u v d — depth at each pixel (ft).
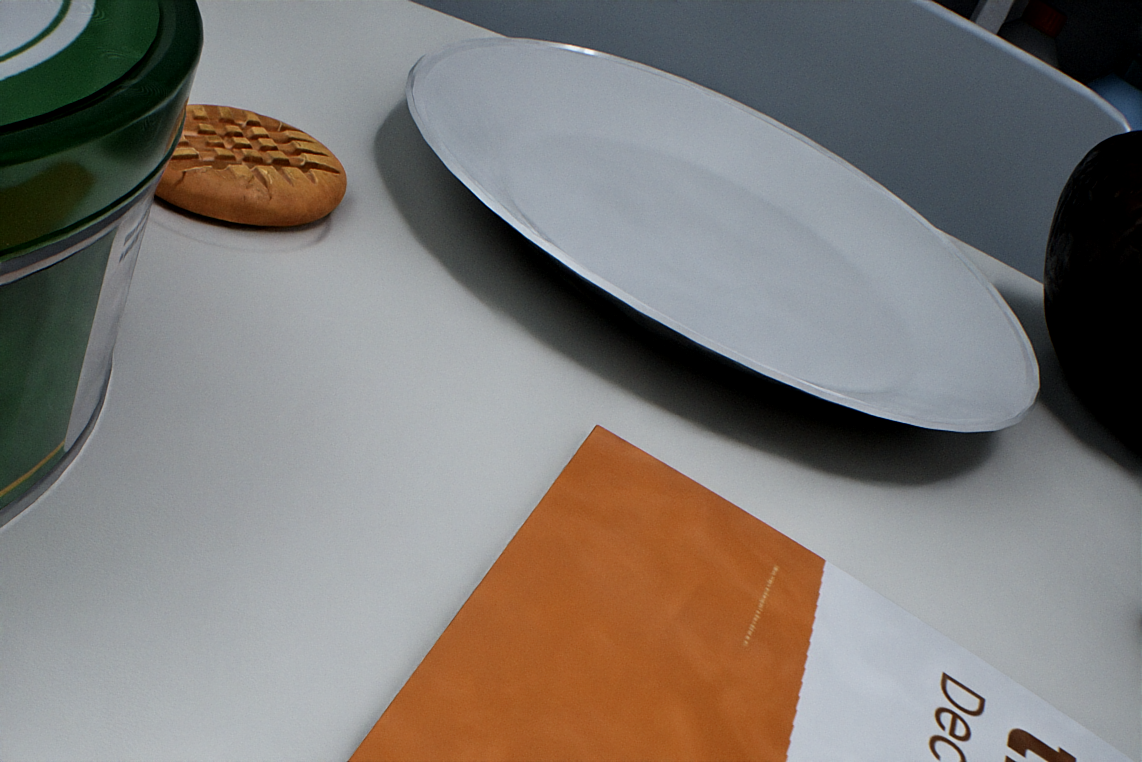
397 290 1.142
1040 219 1.845
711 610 0.952
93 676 0.760
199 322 1.021
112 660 0.772
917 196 1.869
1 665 0.745
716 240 1.401
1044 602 1.154
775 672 0.929
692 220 1.417
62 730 0.729
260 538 0.877
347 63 1.472
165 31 0.756
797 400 1.243
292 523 0.896
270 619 0.831
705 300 1.285
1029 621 1.122
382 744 0.773
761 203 1.529
